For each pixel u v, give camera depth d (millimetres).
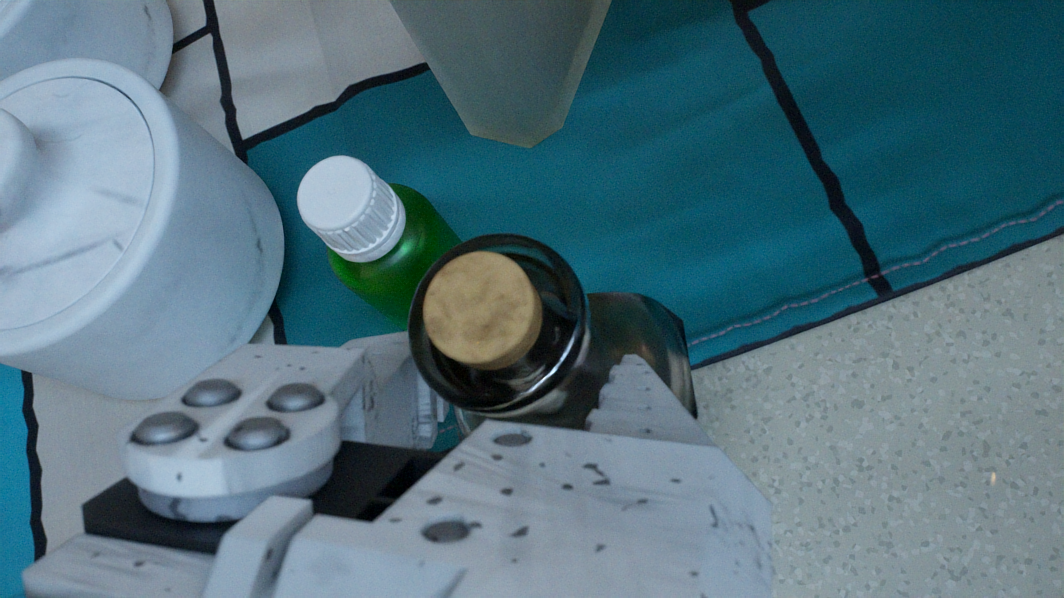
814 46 283
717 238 271
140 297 239
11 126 228
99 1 301
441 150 307
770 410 252
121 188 243
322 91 329
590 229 283
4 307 241
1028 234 248
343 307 297
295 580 72
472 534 75
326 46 334
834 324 254
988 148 258
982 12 272
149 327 250
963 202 255
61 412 314
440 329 122
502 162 299
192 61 351
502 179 297
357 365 110
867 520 236
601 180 287
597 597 66
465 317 122
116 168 246
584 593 67
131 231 238
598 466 88
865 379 248
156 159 243
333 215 206
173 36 358
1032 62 263
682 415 122
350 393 107
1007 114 260
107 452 304
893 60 274
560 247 284
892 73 273
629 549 73
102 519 85
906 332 249
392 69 322
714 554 74
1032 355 238
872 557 233
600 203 285
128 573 78
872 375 247
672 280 270
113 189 244
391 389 132
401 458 99
